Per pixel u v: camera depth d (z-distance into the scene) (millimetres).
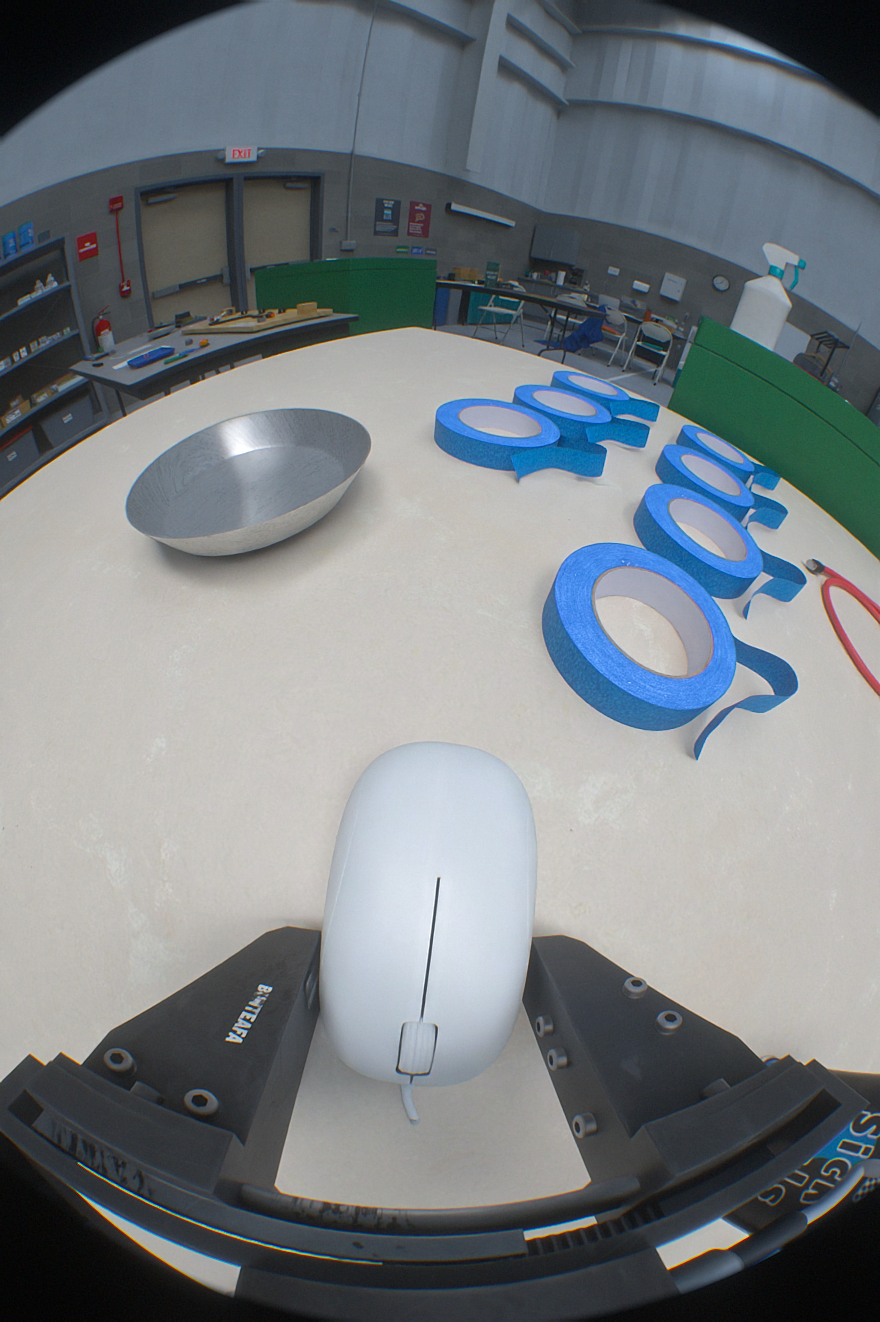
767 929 102
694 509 244
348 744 139
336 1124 57
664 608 191
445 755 110
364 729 143
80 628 151
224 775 125
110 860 97
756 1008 81
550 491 251
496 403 293
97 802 108
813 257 1940
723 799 138
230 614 167
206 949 88
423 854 87
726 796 138
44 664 135
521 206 3596
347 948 74
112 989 67
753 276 2916
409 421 298
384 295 1027
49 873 84
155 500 182
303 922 101
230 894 102
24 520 203
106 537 192
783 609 218
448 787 101
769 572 229
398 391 344
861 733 163
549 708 156
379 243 2951
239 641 159
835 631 217
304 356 433
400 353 449
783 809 135
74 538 190
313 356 432
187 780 122
